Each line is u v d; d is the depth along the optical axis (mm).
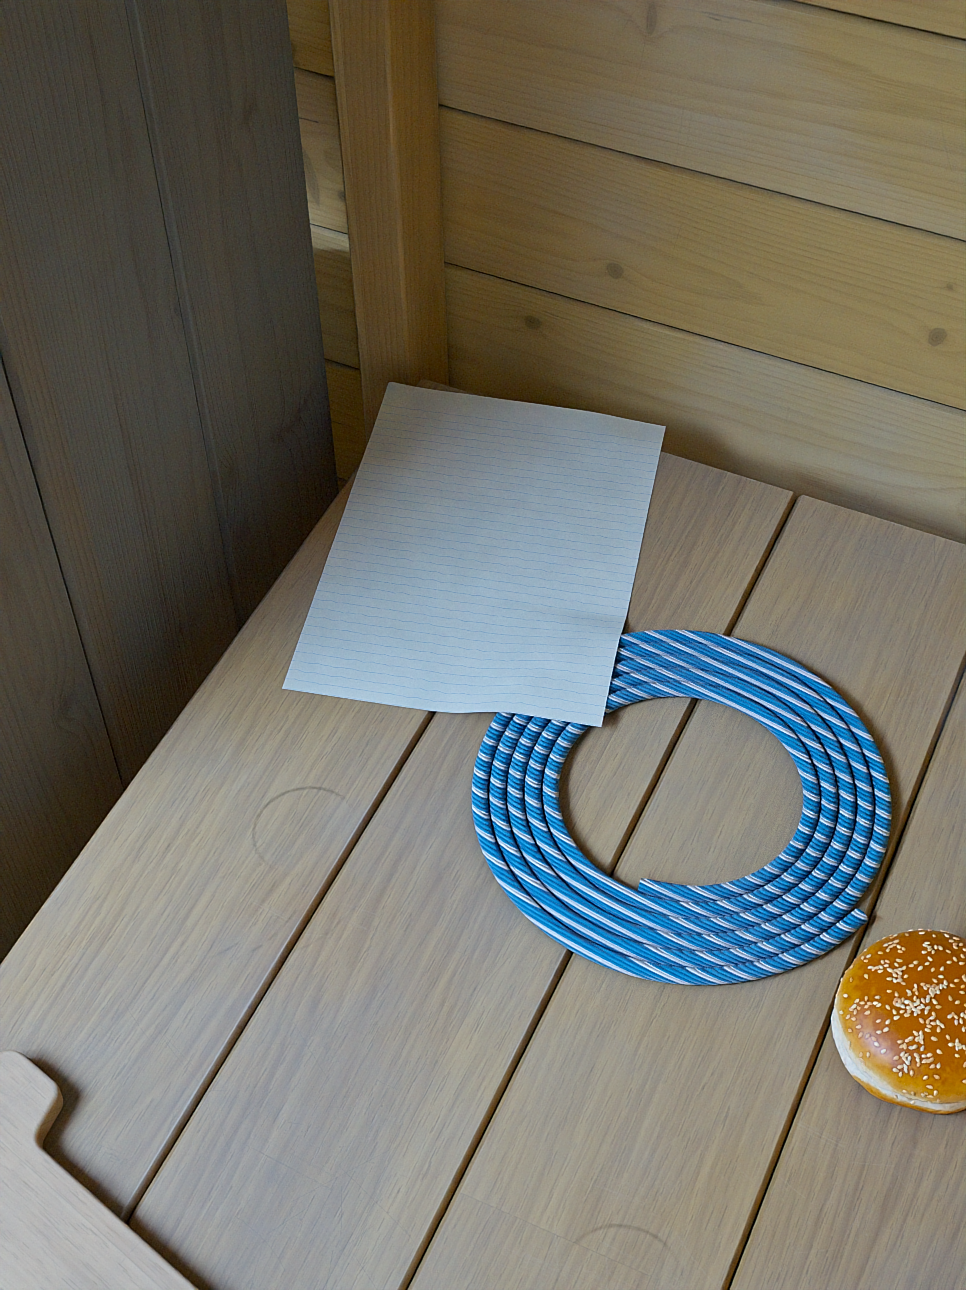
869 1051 976
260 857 1106
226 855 1107
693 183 1249
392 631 1219
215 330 1231
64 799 1246
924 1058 966
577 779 1140
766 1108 997
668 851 1105
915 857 1100
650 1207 962
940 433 1314
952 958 999
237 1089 1008
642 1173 974
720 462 1429
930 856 1100
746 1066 1013
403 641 1213
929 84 1120
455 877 1095
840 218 1218
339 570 1254
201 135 1133
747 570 1251
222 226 1194
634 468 1314
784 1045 1021
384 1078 1011
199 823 1122
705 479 1307
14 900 1227
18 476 1066
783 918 1063
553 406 1358
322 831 1117
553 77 1236
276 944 1067
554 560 1258
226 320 1241
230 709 1179
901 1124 990
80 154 1019
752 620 1222
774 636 1213
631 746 1156
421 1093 1005
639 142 1244
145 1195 972
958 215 1177
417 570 1253
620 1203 964
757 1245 948
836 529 1274
